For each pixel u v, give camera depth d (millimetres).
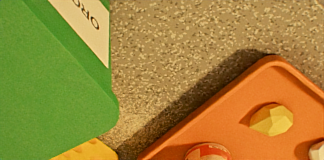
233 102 719
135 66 688
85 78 503
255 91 710
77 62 494
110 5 642
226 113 728
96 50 547
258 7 647
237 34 666
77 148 711
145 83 703
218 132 746
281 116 711
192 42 671
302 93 713
